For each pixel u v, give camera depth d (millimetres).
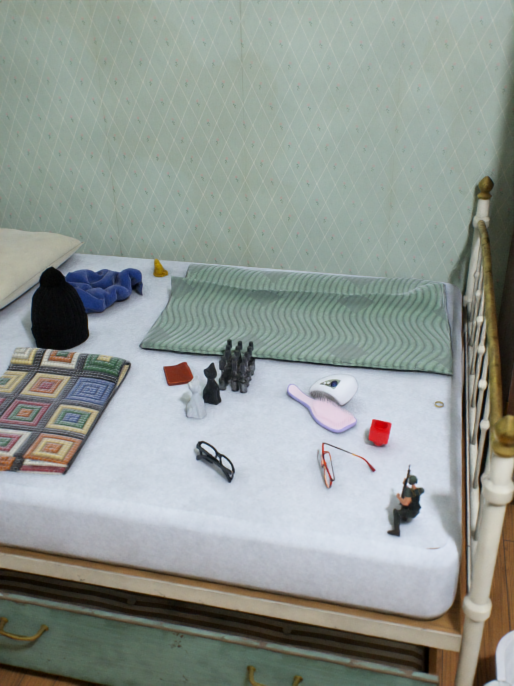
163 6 2446
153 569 1659
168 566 1637
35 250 2605
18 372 2052
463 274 2647
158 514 1585
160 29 2484
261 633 1824
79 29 2551
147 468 1711
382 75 2386
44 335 2164
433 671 1703
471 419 1986
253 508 1584
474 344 2135
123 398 1972
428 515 1555
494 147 2411
